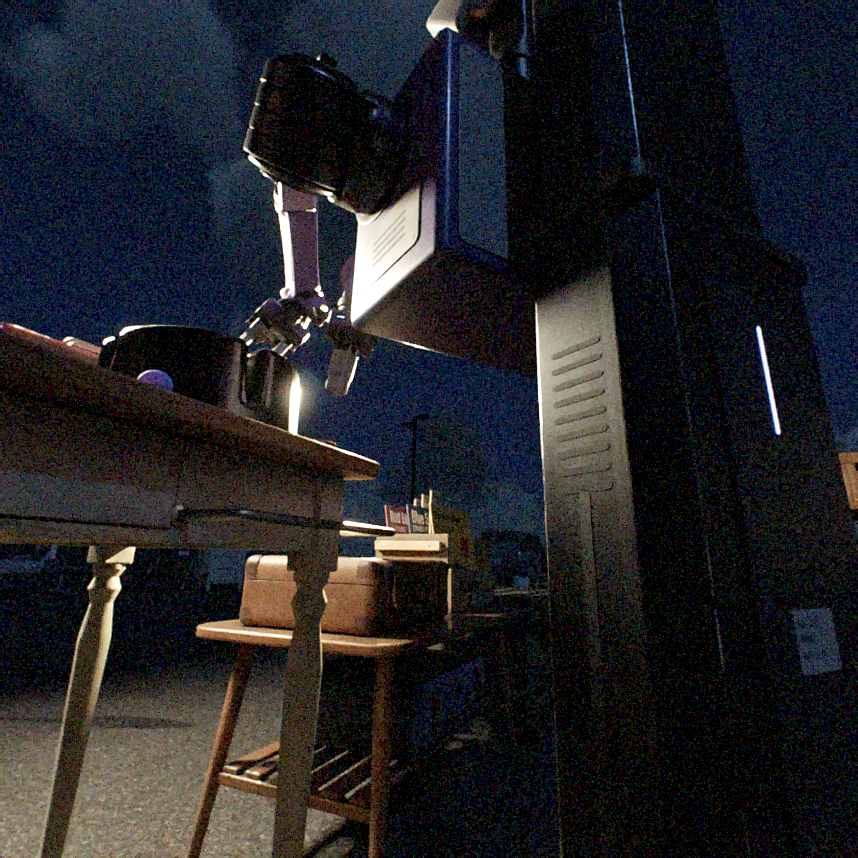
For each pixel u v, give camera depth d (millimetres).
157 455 537
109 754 1559
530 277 430
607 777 248
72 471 459
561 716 277
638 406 277
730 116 452
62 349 758
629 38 380
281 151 443
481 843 1120
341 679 1176
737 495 274
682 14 451
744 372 311
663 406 274
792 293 389
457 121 429
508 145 456
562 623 288
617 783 243
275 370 702
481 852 1085
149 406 477
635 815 233
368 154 461
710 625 240
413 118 468
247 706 2097
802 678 262
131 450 511
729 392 295
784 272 390
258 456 673
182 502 560
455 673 1312
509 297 444
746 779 223
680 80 412
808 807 238
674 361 280
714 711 230
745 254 360
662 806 224
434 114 432
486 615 1449
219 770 1036
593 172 352
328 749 1137
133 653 3145
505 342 535
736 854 213
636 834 231
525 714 1770
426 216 410
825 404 370
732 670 236
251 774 1004
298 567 745
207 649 3345
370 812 889
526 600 1873
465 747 1698
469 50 460
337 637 970
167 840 1099
